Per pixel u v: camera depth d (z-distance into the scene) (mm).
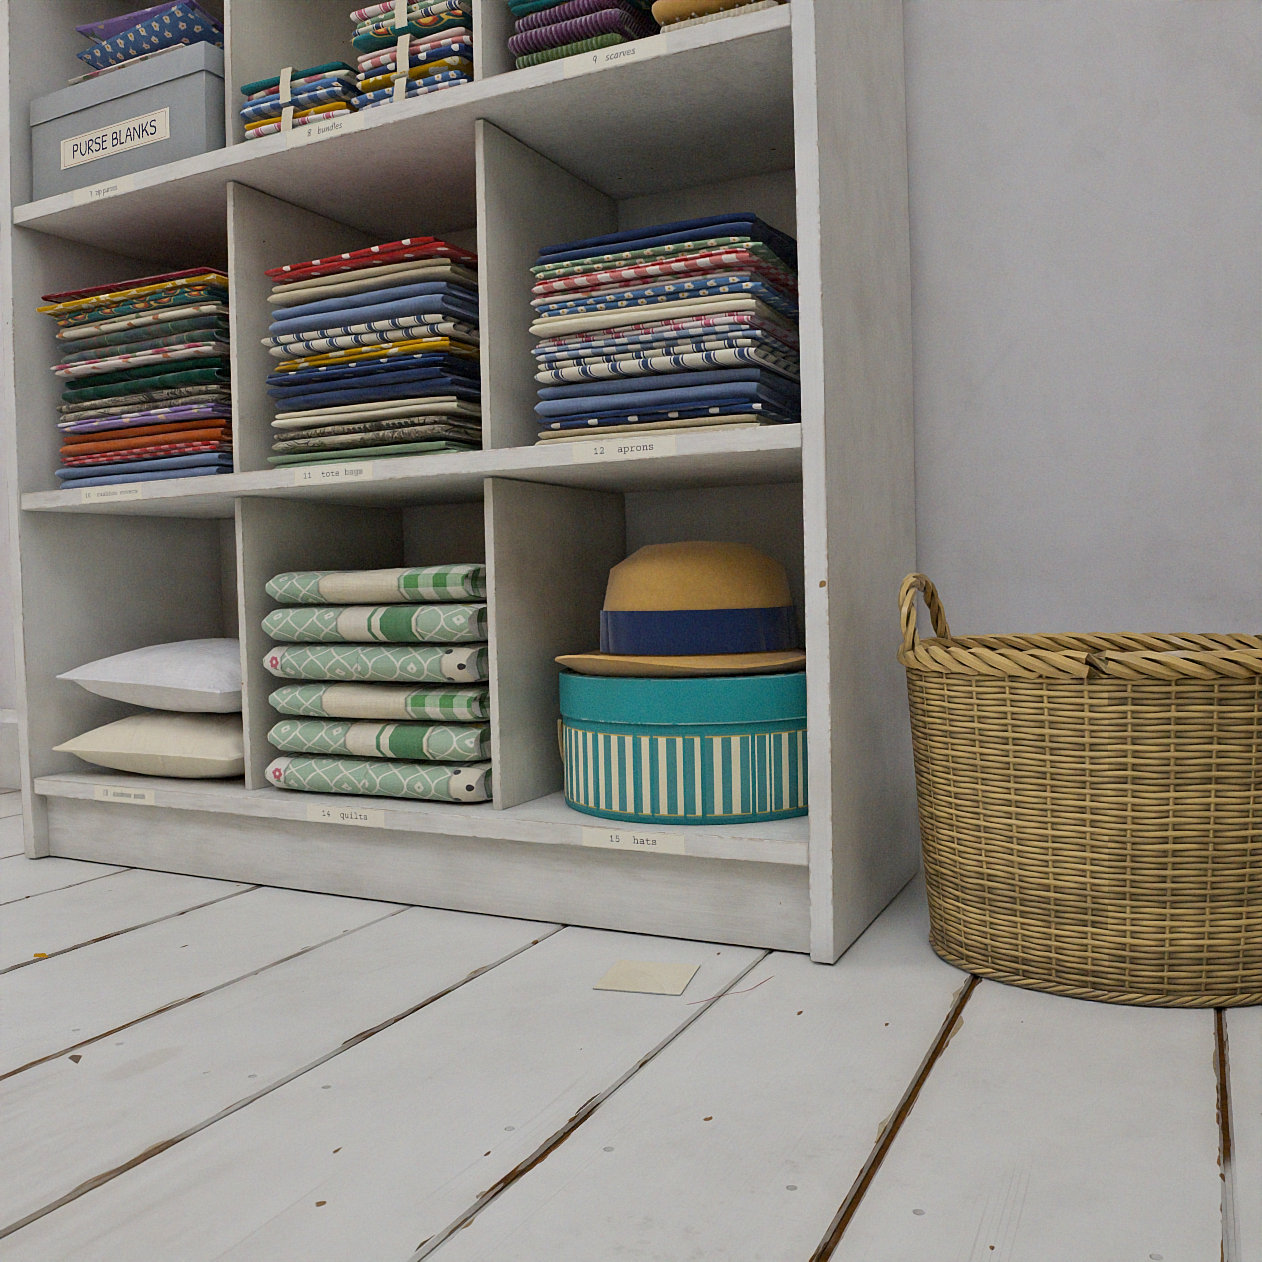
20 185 1346
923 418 1227
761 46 950
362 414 1171
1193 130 1097
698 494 1313
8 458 1354
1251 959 809
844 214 973
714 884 999
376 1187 601
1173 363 1116
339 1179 610
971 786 883
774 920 976
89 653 1440
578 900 1059
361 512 1419
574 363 1058
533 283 1166
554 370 1063
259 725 1262
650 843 1005
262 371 1266
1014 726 848
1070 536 1167
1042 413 1173
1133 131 1121
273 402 1282
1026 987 866
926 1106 679
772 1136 649
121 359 1301
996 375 1192
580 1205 580
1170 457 1122
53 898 1193
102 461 1335
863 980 901
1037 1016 813
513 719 1130
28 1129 667
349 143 1137
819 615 926
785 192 1250
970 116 1189
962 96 1191
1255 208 1077
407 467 1100
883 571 1086
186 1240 550
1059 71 1148
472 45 1107
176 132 1235
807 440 923
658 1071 742
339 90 1163
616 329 1044
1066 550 1170
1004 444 1192
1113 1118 653
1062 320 1160
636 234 1031
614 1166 619
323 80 1162
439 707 1138
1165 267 1115
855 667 994
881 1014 829
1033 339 1174
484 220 1087
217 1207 581
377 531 1447
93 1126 672
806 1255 530
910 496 1192
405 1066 758
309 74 1177
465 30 1103
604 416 1050
